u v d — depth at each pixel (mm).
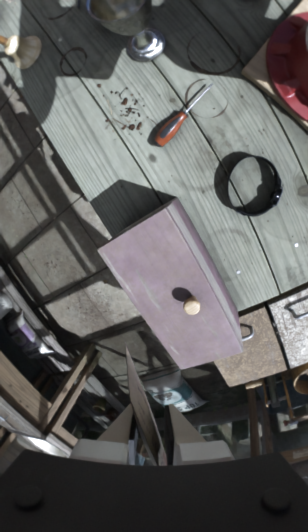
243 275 423
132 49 288
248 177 349
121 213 437
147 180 401
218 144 340
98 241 1351
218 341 347
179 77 306
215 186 371
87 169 416
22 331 1440
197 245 355
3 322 1690
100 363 1846
